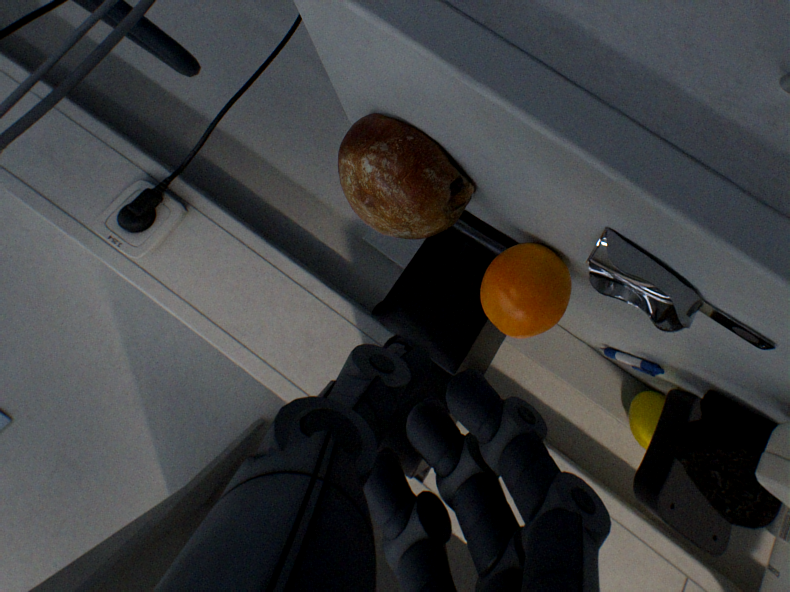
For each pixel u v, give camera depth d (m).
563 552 0.112
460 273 0.436
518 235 0.402
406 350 0.155
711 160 0.231
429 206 0.318
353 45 0.265
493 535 0.139
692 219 0.207
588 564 0.114
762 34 0.260
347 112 0.401
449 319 0.419
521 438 0.144
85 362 0.652
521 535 0.140
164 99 0.786
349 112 0.397
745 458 0.382
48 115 0.697
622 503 0.607
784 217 0.212
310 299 0.649
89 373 0.648
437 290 0.431
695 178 0.214
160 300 0.630
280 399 0.659
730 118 0.240
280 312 0.639
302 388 0.612
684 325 0.255
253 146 0.774
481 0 0.249
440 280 0.435
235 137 0.776
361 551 0.075
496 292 0.347
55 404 0.634
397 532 0.149
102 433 0.628
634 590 0.578
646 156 0.215
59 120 0.696
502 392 0.690
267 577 0.064
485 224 0.443
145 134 0.763
